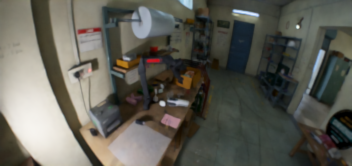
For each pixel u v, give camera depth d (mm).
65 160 519
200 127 1865
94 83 777
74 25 530
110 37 828
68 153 544
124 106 995
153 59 815
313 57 1416
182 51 2557
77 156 614
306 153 974
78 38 577
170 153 1258
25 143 283
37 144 348
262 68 4012
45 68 416
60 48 482
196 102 1875
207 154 1404
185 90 1339
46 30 379
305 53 1636
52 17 390
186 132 1567
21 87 271
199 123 1951
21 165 253
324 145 684
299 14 1808
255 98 2761
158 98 1159
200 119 2043
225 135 1694
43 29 362
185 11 2210
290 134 1519
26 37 261
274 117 2014
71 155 566
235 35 4216
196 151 1452
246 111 2252
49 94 418
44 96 391
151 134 752
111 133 709
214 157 1356
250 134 1668
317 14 1165
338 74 1783
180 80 918
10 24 178
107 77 892
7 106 206
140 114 924
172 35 1895
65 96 563
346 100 554
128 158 571
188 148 1496
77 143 616
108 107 716
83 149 728
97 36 710
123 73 800
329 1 786
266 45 3636
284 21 2634
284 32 2650
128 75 1141
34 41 302
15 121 241
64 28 475
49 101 421
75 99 638
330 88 2107
